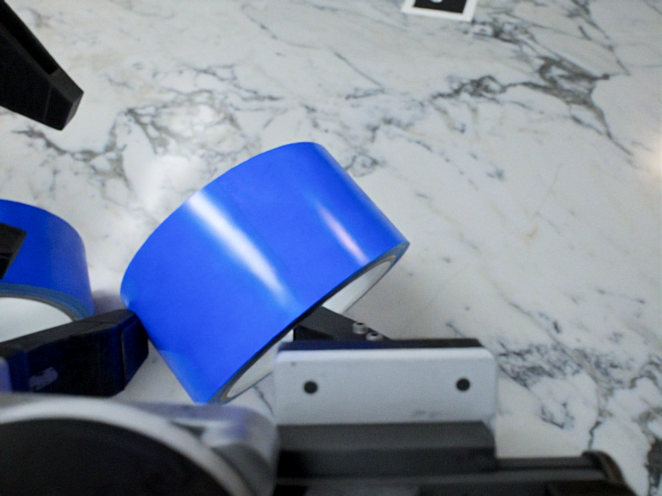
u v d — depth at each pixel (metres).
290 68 0.393
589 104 0.351
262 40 0.415
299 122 0.360
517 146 0.334
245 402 0.253
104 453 0.058
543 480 0.086
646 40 0.385
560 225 0.298
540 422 0.239
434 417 0.094
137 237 0.313
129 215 0.323
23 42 0.138
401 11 0.424
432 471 0.087
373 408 0.093
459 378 0.093
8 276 0.205
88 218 0.324
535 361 0.255
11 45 0.123
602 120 0.342
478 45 0.394
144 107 0.379
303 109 0.367
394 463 0.087
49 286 0.216
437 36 0.403
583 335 0.261
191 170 0.341
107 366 0.144
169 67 0.403
